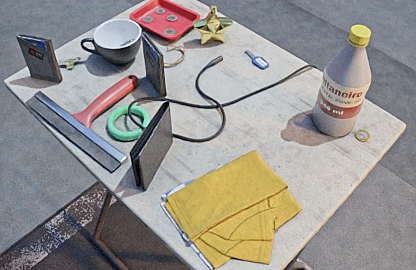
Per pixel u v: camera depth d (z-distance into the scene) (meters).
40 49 0.822
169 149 0.782
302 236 0.676
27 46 0.826
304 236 0.676
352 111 0.750
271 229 0.672
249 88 0.880
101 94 0.834
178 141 0.793
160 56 0.783
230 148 0.784
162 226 0.686
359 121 0.828
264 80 0.895
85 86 0.880
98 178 0.746
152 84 0.877
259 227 0.672
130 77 0.870
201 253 0.656
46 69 0.863
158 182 0.738
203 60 0.931
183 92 0.871
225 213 0.679
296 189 0.731
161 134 0.720
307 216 0.699
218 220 0.668
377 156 0.776
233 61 0.930
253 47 0.960
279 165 0.762
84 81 0.889
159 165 0.756
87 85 0.882
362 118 0.833
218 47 0.959
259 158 0.735
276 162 0.766
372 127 0.819
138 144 0.679
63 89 0.874
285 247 0.665
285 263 0.650
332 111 0.755
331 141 0.797
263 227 0.672
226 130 0.811
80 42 0.889
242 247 0.655
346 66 0.695
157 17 1.022
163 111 0.737
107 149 0.767
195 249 0.660
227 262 0.649
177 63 0.919
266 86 0.875
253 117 0.831
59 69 0.866
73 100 0.855
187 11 1.009
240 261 0.650
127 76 0.867
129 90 0.858
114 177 0.743
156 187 0.731
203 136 0.801
